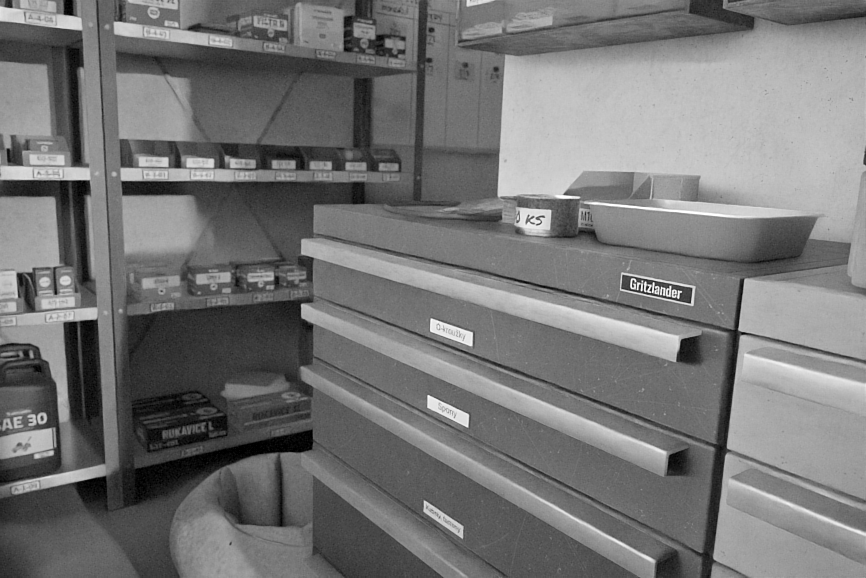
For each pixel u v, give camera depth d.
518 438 0.829
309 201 2.663
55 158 1.790
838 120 0.903
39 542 1.842
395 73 2.464
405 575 1.049
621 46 1.152
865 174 0.571
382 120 2.775
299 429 2.334
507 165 1.384
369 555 1.128
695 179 0.958
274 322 2.663
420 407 0.981
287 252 2.645
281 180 2.146
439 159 2.987
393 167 2.397
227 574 1.367
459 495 0.928
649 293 0.669
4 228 2.090
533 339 0.795
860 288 0.566
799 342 0.563
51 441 1.904
